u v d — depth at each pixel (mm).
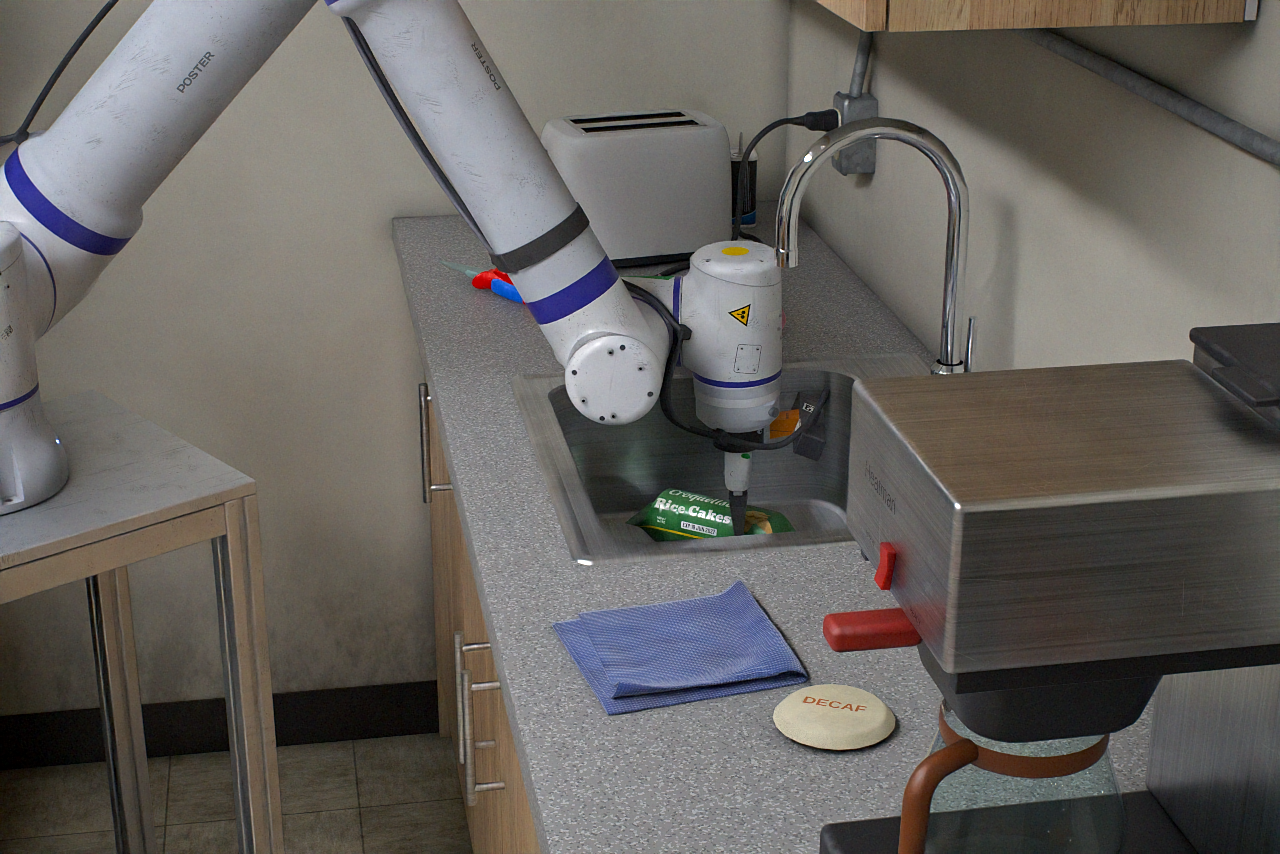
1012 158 2163
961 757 1232
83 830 3109
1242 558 1140
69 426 2312
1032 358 2144
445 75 1929
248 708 2243
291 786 3233
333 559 3250
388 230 3069
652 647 1732
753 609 1777
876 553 1252
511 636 1763
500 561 1908
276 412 3142
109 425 2315
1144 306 1851
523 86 3026
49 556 2022
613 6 3007
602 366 2015
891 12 1536
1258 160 1614
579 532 1964
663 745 1588
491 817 2436
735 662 1703
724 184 2819
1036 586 1122
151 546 2100
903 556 1195
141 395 3092
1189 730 1360
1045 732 1203
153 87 2085
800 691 1639
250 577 2196
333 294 3090
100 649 2519
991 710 1190
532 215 1975
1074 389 1264
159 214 2996
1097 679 1160
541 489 2072
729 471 2208
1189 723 1359
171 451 2240
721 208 2827
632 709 1638
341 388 3147
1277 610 1158
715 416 2201
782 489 2457
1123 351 1905
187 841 3082
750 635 1746
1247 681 1270
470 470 2119
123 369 3072
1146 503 1115
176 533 2116
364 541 3249
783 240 2095
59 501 2108
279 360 3112
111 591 2486
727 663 1704
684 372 2400
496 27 2986
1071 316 2028
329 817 3148
